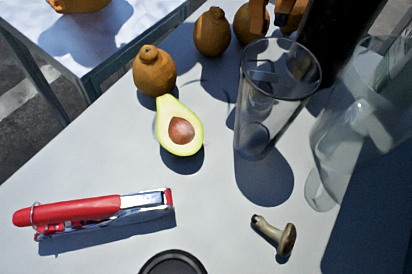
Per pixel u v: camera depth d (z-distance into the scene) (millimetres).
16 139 1402
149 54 373
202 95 444
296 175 385
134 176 364
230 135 409
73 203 280
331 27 373
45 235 294
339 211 363
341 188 380
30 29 645
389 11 2274
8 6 679
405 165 408
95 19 683
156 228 332
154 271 214
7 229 318
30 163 361
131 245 320
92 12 696
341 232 348
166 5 736
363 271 327
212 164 383
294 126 428
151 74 383
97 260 309
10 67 1641
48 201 338
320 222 353
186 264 218
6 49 1711
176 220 339
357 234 349
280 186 374
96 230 323
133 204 297
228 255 323
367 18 356
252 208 355
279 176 382
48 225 317
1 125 1435
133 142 390
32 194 341
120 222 317
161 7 729
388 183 390
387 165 405
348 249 338
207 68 476
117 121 405
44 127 1453
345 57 412
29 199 337
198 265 216
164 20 720
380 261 334
